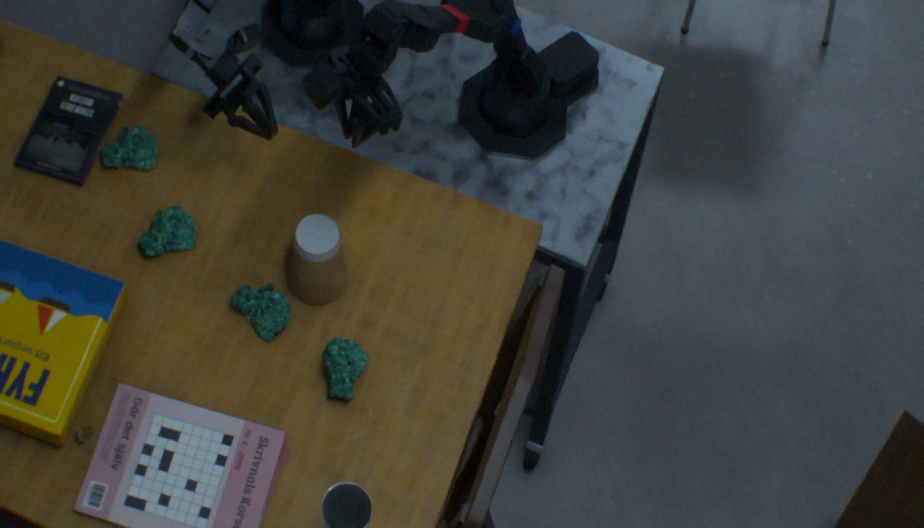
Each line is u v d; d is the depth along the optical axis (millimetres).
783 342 3313
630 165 2967
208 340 2298
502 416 2072
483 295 2389
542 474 3083
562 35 2797
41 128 2472
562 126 2665
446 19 2159
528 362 2105
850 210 3535
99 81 2556
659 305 3336
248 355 2291
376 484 2193
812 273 3423
